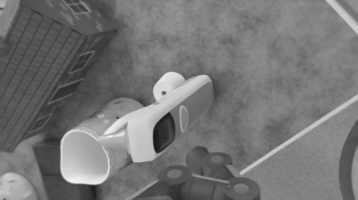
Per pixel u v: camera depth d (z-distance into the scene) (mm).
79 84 467
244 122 379
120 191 506
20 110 415
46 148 509
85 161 422
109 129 347
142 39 399
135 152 261
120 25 406
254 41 343
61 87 428
